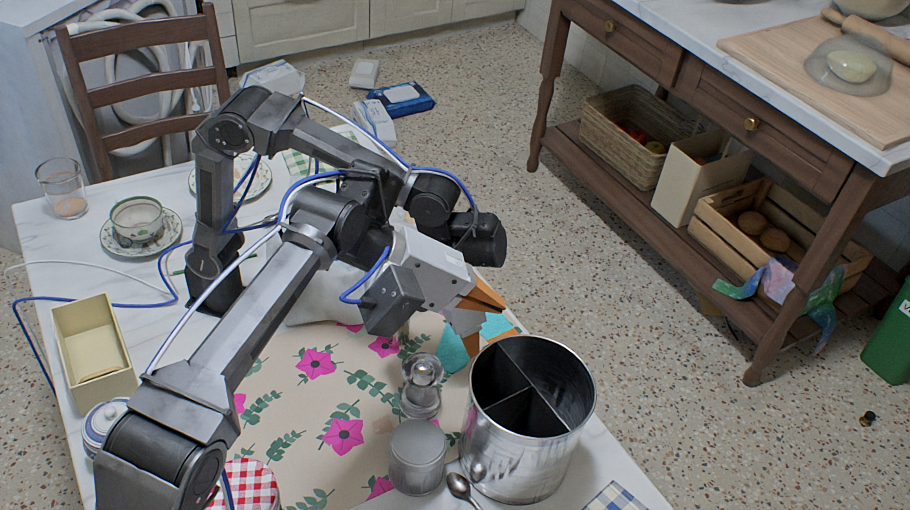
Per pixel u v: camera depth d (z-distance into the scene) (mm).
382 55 3480
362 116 2903
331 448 1085
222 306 1244
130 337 1210
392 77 3343
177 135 2371
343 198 741
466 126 3098
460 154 2951
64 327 1181
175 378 621
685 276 2300
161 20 1767
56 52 1819
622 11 2159
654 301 2433
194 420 600
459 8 3518
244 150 979
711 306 2415
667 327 2353
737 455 2028
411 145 2973
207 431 594
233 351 637
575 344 2276
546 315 2355
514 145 3022
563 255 2564
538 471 976
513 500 1030
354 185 791
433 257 850
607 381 2181
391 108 3058
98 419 1001
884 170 1585
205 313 1255
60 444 1912
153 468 585
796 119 1736
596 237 2644
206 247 1134
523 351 1053
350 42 3341
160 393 614
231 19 2991
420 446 1003
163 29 1783
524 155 2976
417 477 1004
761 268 2162
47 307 1244
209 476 612
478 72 3427
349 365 1196
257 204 1471
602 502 1051
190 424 598
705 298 2444
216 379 619
